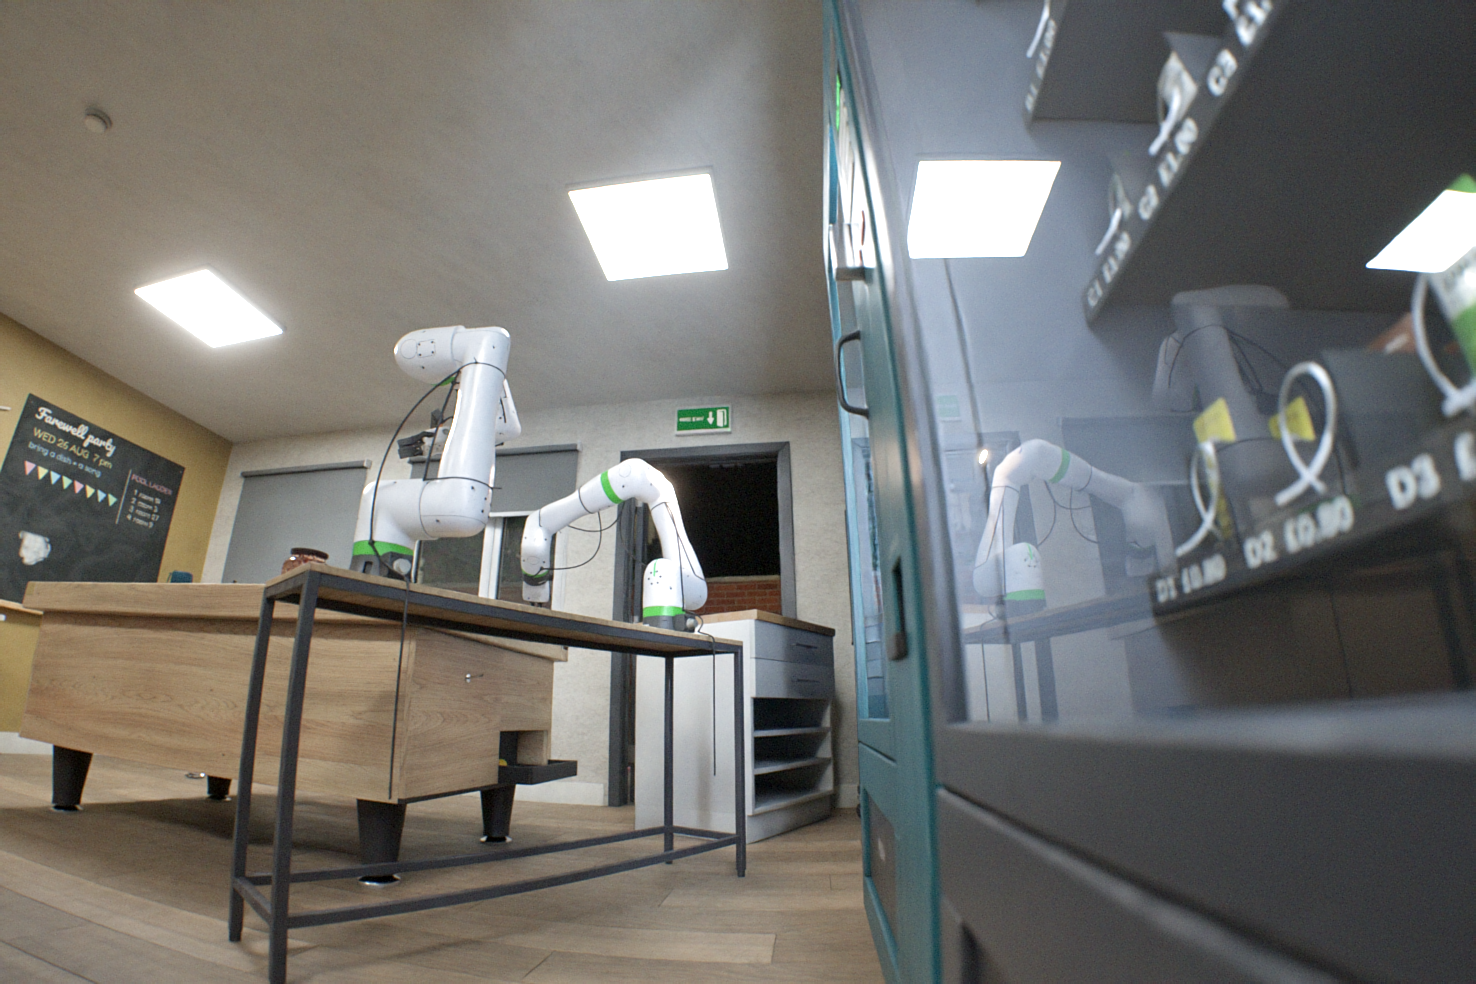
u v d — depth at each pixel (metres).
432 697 1.618
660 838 2.398
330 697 1.539
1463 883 0.065
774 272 2.890
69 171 1.857
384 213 2.372
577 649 3.591
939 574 0.510
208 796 2.267
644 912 1.425
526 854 1.543
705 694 2.577
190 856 1.431
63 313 2.671
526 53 1.764
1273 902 0.107
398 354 1.404
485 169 2.214
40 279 2.393
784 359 3.628
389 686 1.535
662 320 3.241
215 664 1.606
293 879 1.071
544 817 2.801
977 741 0.368
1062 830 0.230
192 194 2.103
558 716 3.472
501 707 2.016
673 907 1.474
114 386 3.340
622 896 1.559
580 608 3.669
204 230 2.303
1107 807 0.192
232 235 2.360
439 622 1.508
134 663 1.637
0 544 2.576
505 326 3.225
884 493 0.793
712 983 1.003
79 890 1.007
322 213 2.323
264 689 1.565
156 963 0.788
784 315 3.219
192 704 1.571
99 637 1.684
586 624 1.527
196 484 4.032
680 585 1.991
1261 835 0.114
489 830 2.133
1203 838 0.136
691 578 2.073
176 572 2.143
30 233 2.105
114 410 3.345
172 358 3.218
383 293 2.876
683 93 1.954
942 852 0.464
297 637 0.972
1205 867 0.133
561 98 1.942
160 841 1.518
